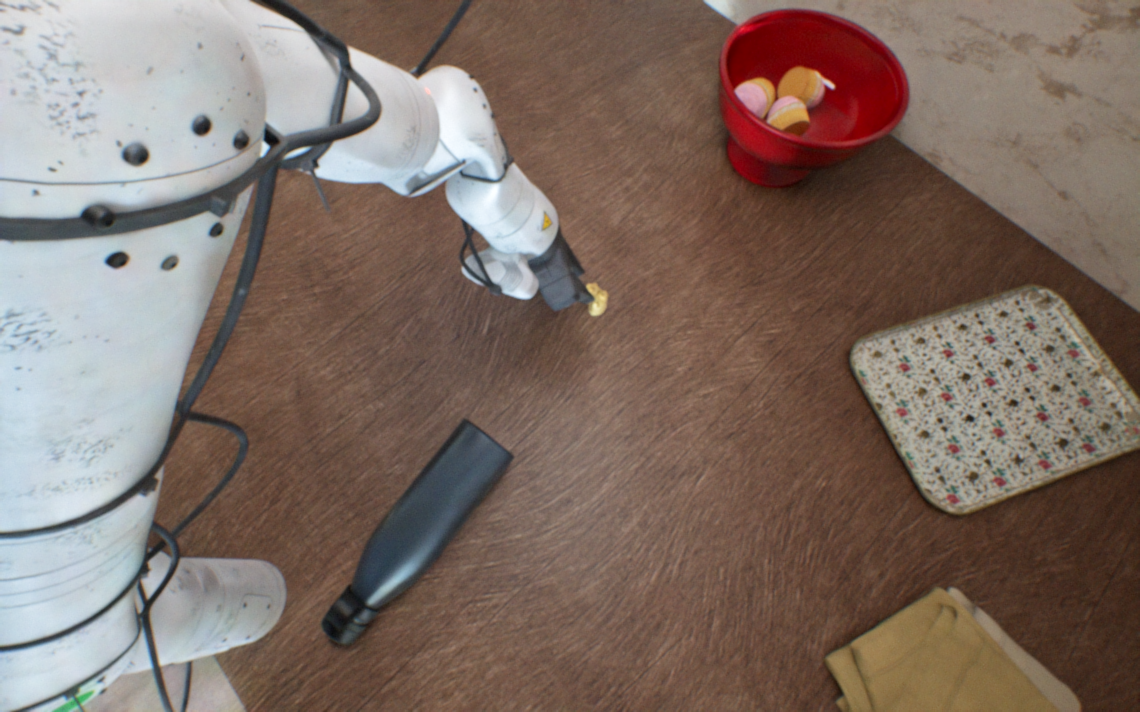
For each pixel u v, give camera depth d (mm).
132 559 277
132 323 149
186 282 158
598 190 883
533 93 959
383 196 862
